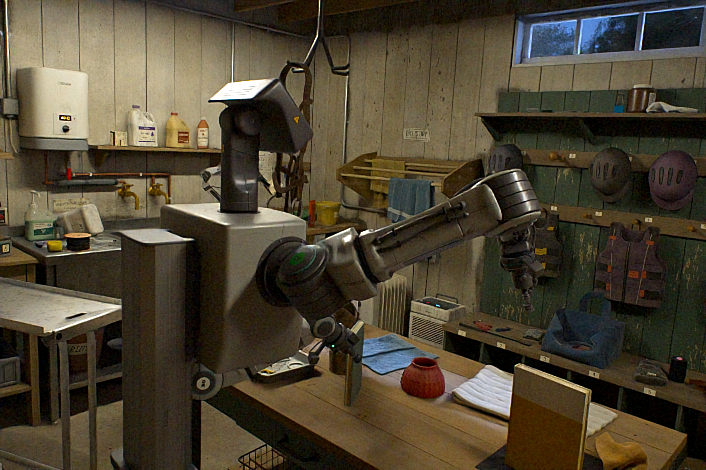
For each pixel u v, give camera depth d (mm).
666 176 2681
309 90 1664
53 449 2686
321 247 913
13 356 2907
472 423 1502
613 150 2908
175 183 3857
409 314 4124
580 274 3214
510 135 3446
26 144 3060
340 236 920
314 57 4595
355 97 4327
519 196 831
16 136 3117
